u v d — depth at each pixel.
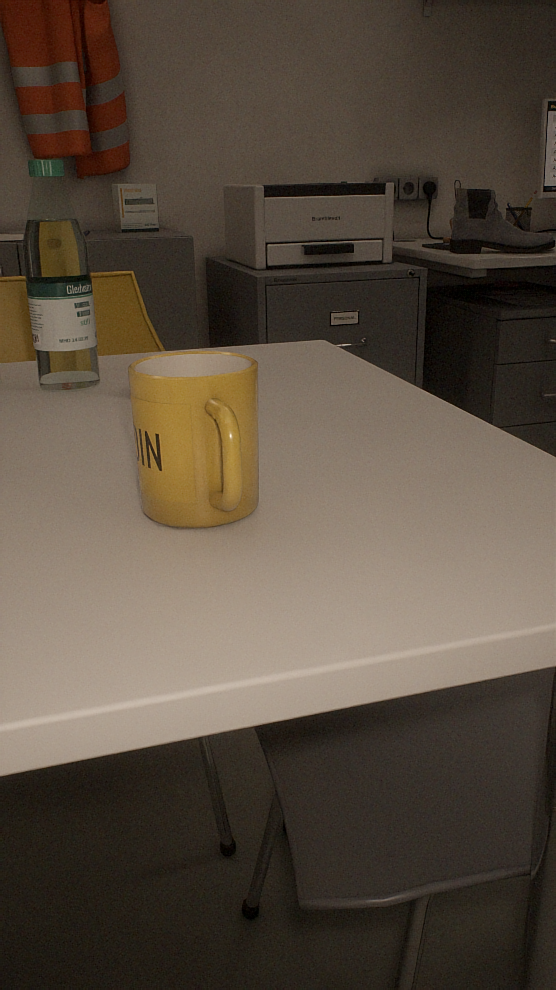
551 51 2.745
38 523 0.529
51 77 2.285
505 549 0.481
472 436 0.689
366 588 0.439
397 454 0.648
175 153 2.518
